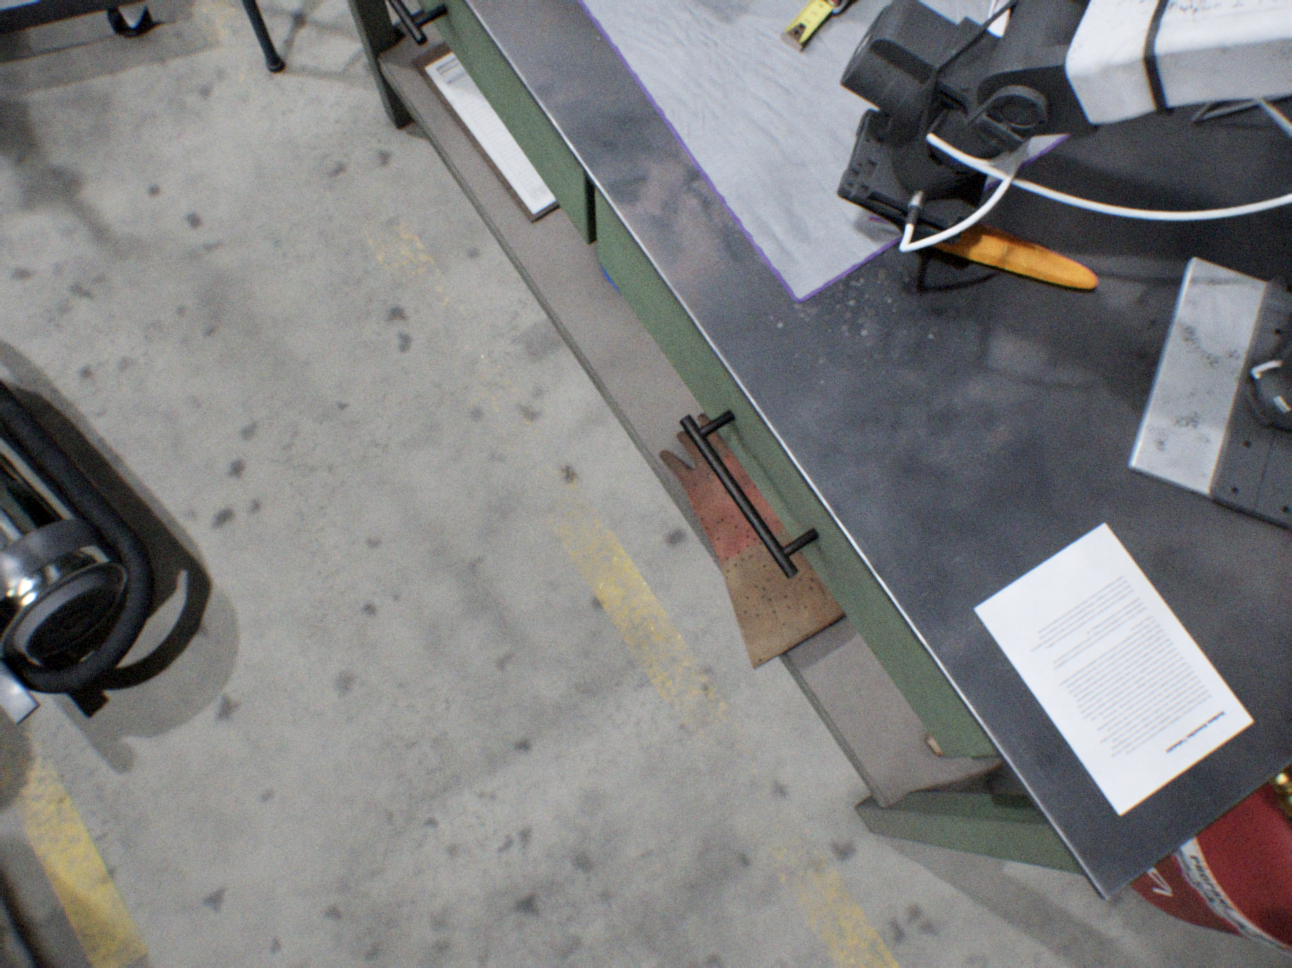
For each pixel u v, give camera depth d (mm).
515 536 1796
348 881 1666
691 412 1632
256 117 1981
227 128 1976
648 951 1644
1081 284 933
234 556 1787
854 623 1059
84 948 1642
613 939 1648
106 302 1894
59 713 1726
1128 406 927
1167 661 875
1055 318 946
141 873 1668
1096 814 847
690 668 1745
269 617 1763
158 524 1799
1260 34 587
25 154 1962
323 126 1977
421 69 1765
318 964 1638
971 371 934
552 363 1869
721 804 1695
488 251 1919
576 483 1818
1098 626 882
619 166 980
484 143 1731
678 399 1637
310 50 2015
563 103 996
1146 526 902
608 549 1792
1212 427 912
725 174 977
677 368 1116
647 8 1018
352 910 1656
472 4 1020
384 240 1923
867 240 962
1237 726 863
